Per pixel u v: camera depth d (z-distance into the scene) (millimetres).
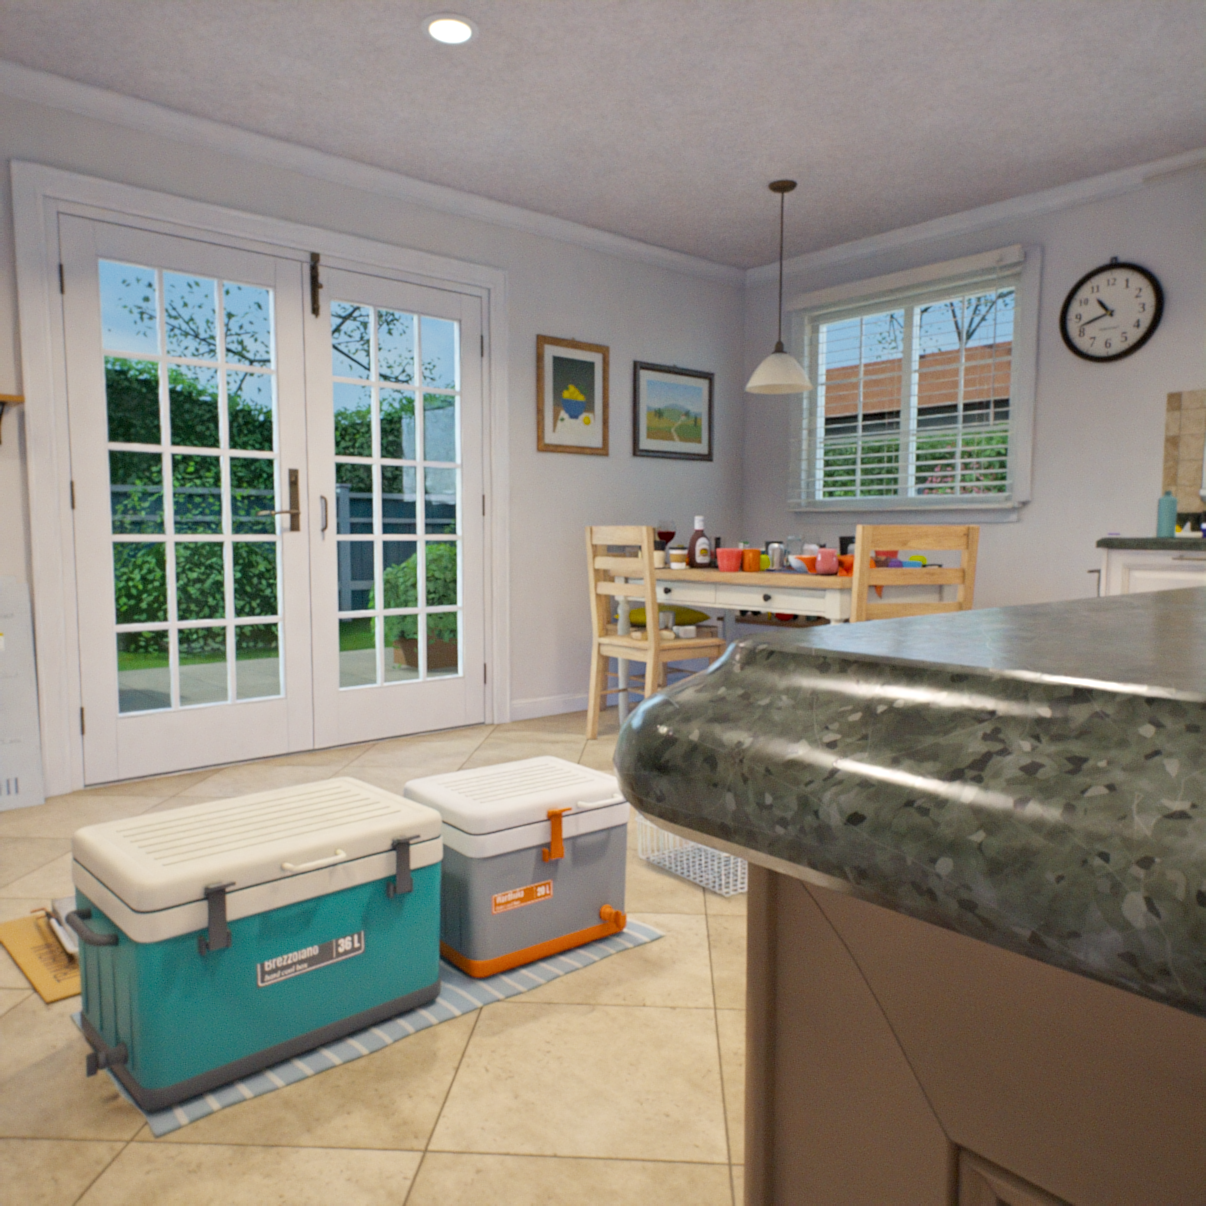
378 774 3650
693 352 5346
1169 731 145
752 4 2748
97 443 3402
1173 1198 161
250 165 3688
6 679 3218
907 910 157
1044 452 4343
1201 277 3849
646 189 4214
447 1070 1660
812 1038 219
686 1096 1586
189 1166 1417
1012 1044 183
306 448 3915
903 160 3892
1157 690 150
